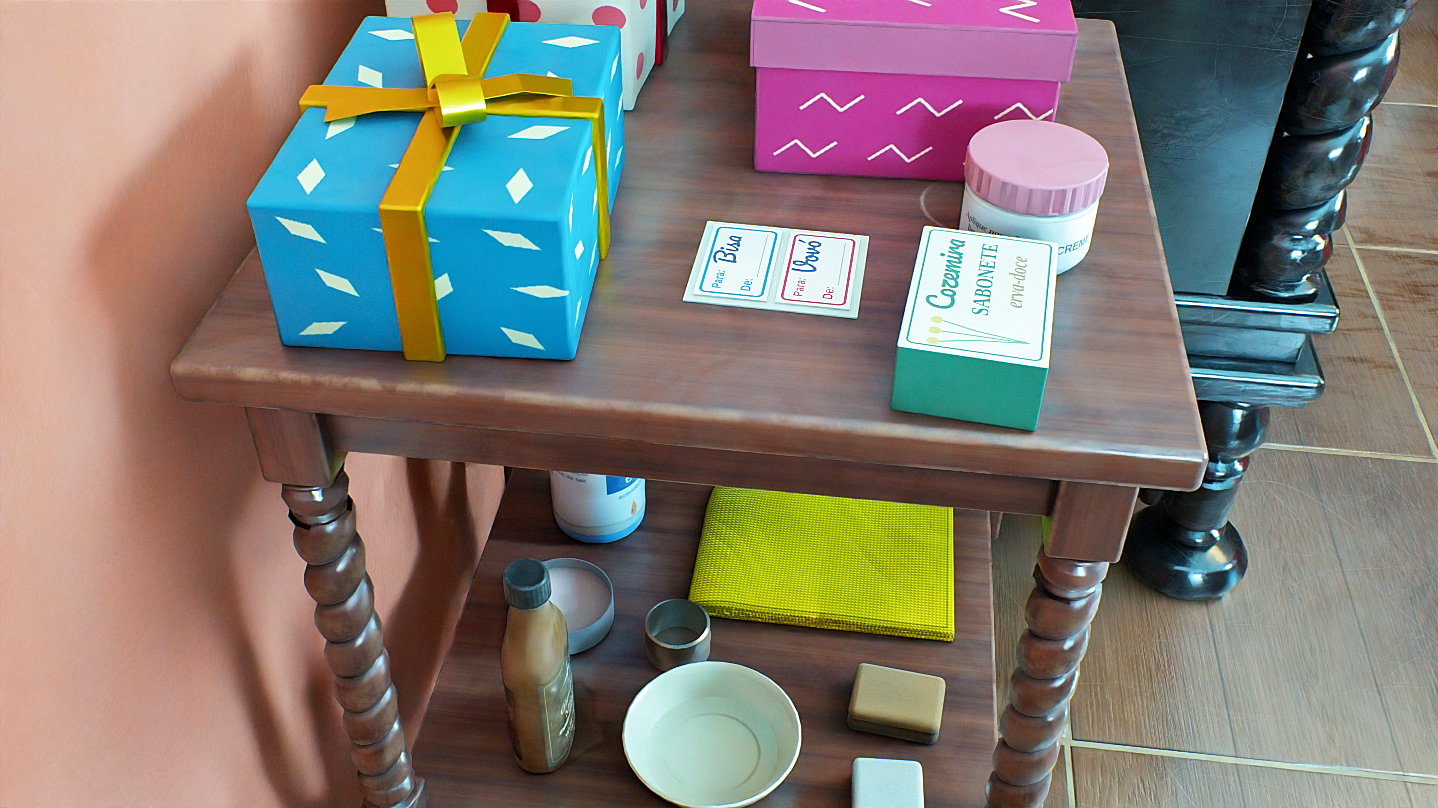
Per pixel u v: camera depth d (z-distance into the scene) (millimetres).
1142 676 1251
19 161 520
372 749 794
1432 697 1236
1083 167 626
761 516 1051
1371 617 1308
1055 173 621
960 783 879
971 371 551
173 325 649
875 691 908
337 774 924
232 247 702
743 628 977
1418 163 1973
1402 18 930
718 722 909
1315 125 985
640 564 1024
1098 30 859
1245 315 1080
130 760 644
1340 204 1035
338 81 634
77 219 562
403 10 758
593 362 596
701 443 581
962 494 621
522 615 812
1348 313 1688
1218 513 1286
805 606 978
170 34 623
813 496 1071
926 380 559
